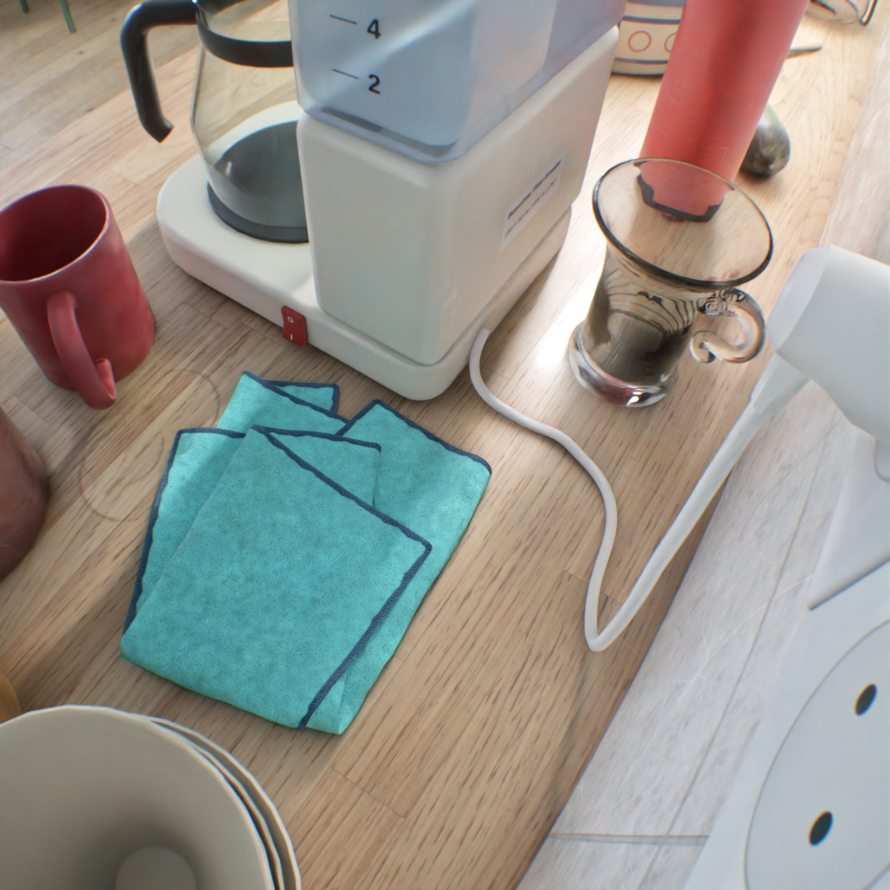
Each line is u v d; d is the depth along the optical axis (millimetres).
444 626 333
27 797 198
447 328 343
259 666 301
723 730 165
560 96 312
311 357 418
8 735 188
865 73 690
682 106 429
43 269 392
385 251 306
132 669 312
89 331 359
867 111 569
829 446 214
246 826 177
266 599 324
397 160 264
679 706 218
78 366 327
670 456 391
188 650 301
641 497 376
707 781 153
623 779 227
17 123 2043
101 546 345
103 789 213
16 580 331
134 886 224
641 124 576
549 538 361
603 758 277
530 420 393
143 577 327
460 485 361
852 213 400
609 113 582
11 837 193
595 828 219
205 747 217
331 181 291
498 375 416
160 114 406
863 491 138
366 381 410
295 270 402
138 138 538
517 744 303
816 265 123
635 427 401
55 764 201
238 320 431
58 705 299
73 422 385
